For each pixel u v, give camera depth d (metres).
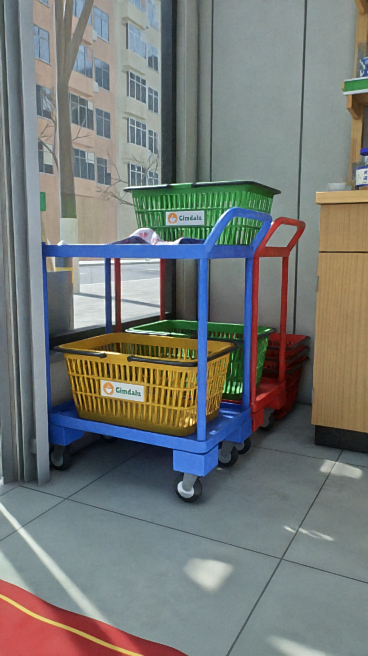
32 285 1.395
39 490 1.455
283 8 2.123
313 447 1.783
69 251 1.412
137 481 1.514
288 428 1.973
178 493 1.390
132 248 1.319
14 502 1.385
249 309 1.543
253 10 2.179
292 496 1.426
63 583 1.049
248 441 1.694
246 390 1.579
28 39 1.320
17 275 1.414
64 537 1.217
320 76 2.092
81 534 1.231
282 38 2.140
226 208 1.624
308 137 2.144
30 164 1.357
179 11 2.202
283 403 1.917
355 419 1.674
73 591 1.025
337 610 0.974
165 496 1.423
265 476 1.552
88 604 0.988
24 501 1.391
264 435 1.897
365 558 1.140
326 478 1.540
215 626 0.931
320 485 1.494
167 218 1.723
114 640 0.882
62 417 1.502
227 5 2.226
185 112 2.249
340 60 2.050
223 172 2.331
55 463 1.580
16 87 1.364
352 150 2.017
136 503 1.383
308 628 0.928
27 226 1.426
